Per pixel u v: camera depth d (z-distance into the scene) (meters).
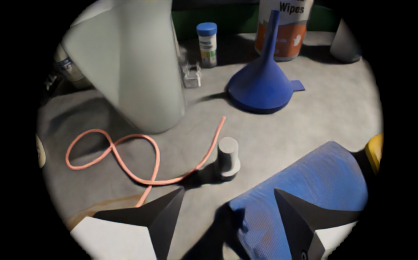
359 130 0.204
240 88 0.238
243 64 0.314
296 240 0.074
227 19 0.363
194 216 0.165
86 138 0.239
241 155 0.201
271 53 0.201
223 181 0.184
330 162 0.163
